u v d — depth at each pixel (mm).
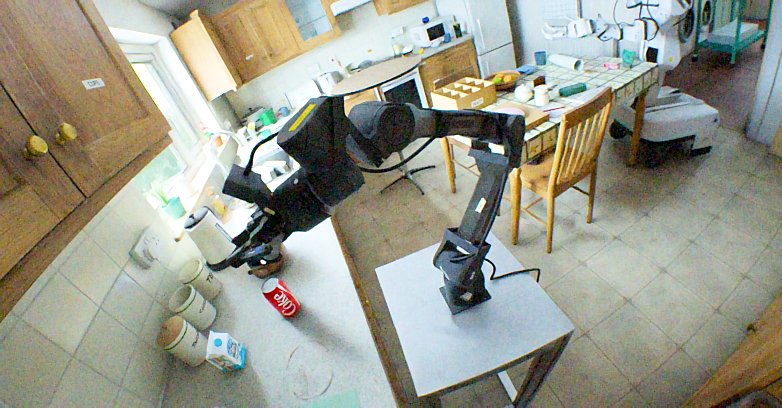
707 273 641
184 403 568
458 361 449
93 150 436
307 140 265
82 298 545
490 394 899
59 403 367
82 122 430
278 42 2612
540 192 1154
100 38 575
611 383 659
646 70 919
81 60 476
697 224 795
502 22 2430
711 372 428
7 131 272
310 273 786
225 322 762
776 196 521
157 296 802
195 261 907
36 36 361
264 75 3034
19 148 285
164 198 1198
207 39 2057
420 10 2851
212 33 2275
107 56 588
